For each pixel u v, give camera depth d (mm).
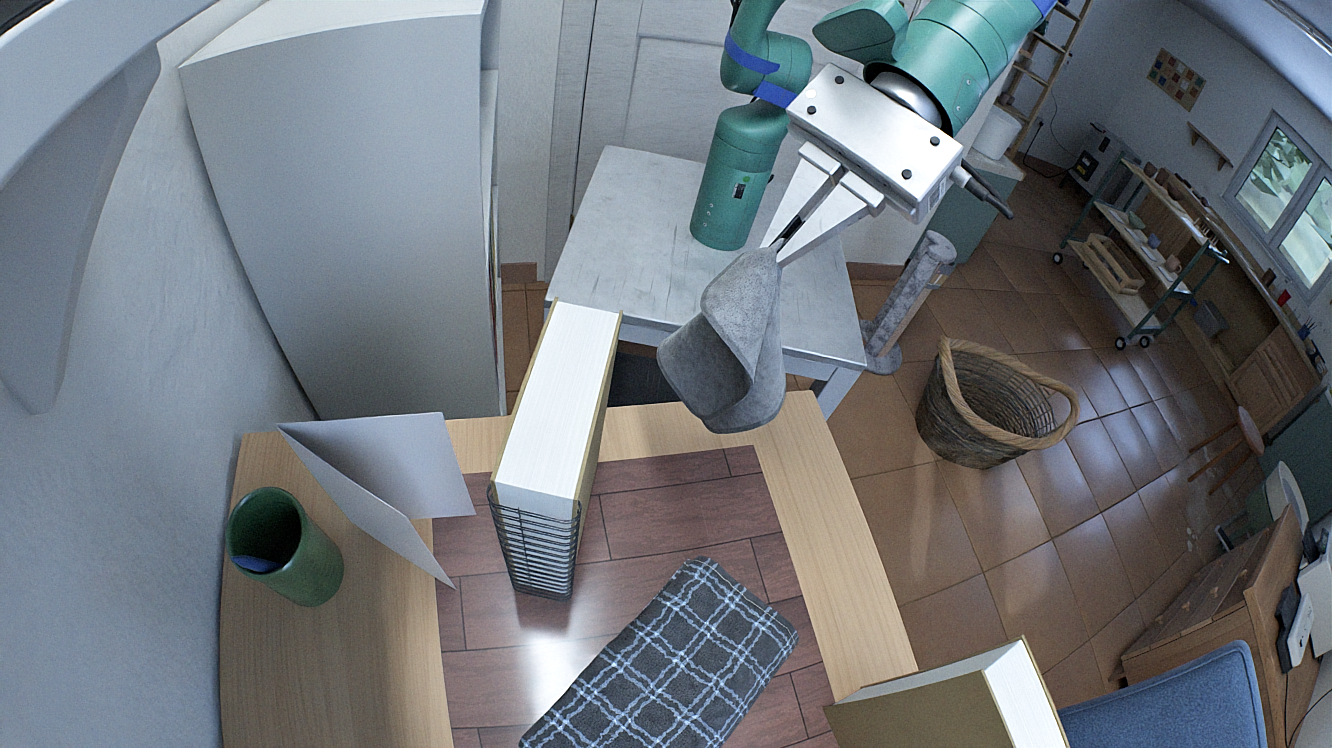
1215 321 2710
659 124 1350
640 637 403
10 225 84
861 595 486
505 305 1632
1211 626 766
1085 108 3366
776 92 574
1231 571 960
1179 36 2299
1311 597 579
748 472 555
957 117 264
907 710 302
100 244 229
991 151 1725
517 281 1688
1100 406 1910
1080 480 1608
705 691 378
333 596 395
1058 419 1788
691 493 529
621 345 1611
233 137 357
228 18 347
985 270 2349
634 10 1061
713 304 329
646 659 393
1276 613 590
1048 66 3004
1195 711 344
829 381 723
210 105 320
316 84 353
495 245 1178
